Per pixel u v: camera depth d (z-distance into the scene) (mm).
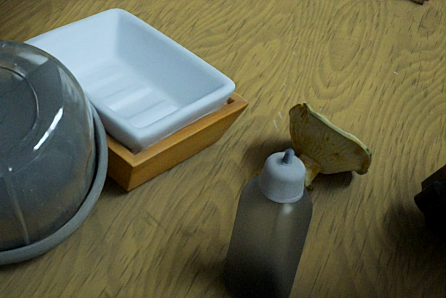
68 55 539
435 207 465
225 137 542
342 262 463
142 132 459
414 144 560
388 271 462
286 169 391
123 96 524
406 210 505
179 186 498
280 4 699
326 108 582
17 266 434
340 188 514
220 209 486
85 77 540
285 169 390
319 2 709
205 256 454
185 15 665
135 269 441
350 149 488
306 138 495
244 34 652
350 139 481
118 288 429
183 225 472
